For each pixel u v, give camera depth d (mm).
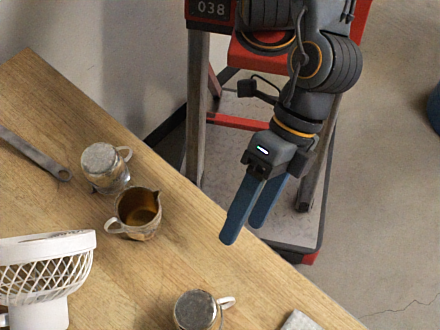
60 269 932
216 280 921
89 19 1371
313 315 891
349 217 1949
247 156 684
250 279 922
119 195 915
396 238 1908
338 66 632
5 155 1048
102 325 883
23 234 964
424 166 2056
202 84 1461
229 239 741
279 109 686
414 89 2243
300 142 690
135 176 1024
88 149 958
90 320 887
